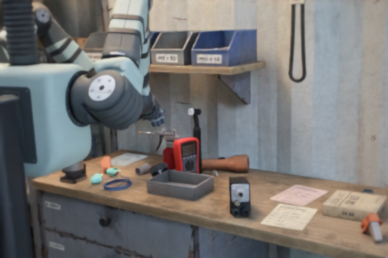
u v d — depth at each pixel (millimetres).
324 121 1604
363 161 1569
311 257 1705
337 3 1526
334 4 1527
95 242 1629
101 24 2012
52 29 1429
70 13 2121
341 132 1599
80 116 1081
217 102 1787
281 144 1708
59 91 1051
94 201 1562
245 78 1666
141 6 1182
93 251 1631
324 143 1619
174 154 1629
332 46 1553
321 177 1644
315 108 1599
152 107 1415
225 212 1370
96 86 1057
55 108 1044
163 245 1460
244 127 1763
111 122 1072
